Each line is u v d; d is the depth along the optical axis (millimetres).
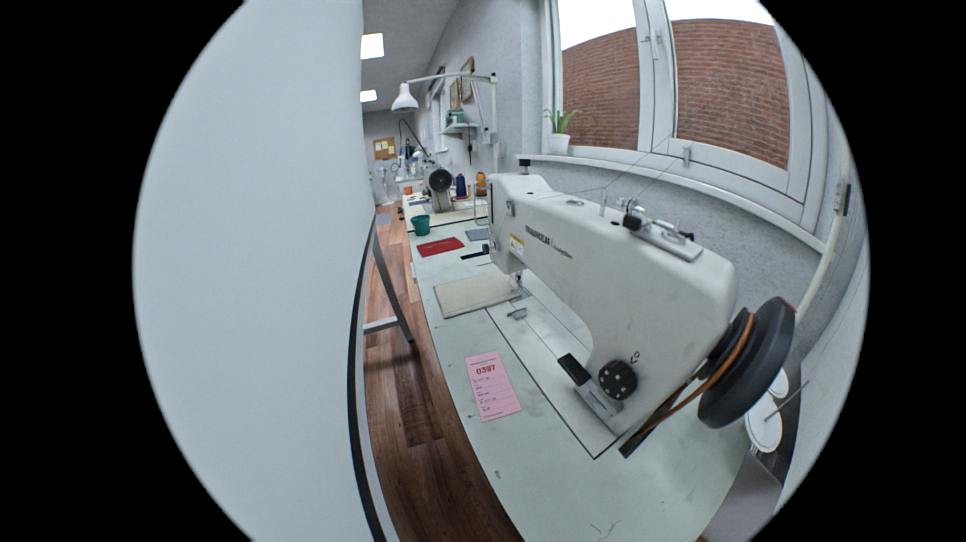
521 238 324
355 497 73
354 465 108
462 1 819
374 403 863
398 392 945
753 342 75
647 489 126
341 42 211
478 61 967
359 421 180
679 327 123
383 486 497
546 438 220
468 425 239
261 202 89
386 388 956
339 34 182
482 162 1328
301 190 163
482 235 818
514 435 226
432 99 2322
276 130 96
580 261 218
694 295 109
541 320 421
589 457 188
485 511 466
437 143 2693
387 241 2791
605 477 158
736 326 96
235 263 59
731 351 89
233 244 58
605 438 207
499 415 252
